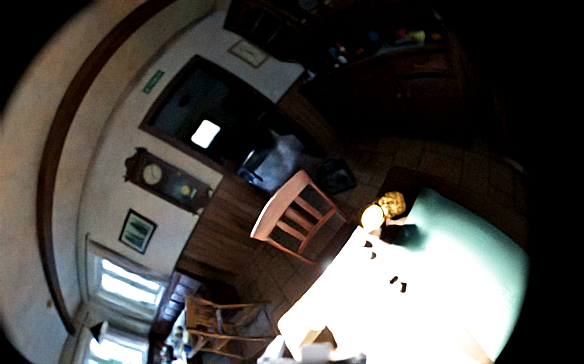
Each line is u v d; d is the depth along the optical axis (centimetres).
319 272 84.6
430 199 27.0
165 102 119.8
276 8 45.8
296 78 140.2
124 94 91.3
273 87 139.8
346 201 140.5
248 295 198.0
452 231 19.7
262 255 214.7
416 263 26.8
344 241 78.6
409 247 29.4
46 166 37.4
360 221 38.5
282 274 168.8
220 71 115.4
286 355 110.3
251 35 89.1
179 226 172.7
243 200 185.1
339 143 180.1
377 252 39.2
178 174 137.0
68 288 106.0
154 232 164.7
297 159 251.7
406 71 38.9
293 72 135.6
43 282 49.9
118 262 151.8
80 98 38.0
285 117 158.1
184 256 188.7
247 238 207.3
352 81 85.6
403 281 28.7
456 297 13.1
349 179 131.7
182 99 263.9
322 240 146.3
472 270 11.3
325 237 144.9
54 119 27.9
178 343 131.9
